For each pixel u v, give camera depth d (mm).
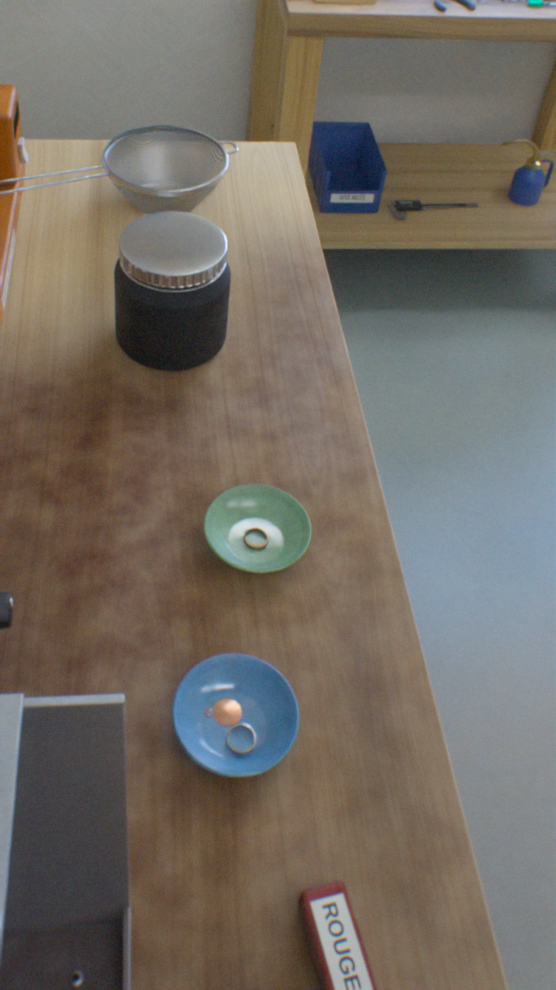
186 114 2551
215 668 661
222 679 661
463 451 2055
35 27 2361
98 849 478
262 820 602
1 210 1023
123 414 861
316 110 2572
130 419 857
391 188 2431
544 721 1602
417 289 2475
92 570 735
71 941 543
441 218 2340
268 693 655
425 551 1851
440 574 1813
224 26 2396
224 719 645
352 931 538
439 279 2513
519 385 2222
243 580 735
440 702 1618
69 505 780
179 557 748
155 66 2453
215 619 708
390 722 656
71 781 425
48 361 907
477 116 2622
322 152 2475
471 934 560
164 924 555
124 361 913
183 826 597
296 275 1030
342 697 668
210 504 789
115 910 537
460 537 1881
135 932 552
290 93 1942
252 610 716
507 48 2494
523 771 1536
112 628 698
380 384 2198
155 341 878
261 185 1162
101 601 715
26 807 439
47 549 747
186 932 553
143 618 706
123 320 888
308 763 631
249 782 620
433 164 2532
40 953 538
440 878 582
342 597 729
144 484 801
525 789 1515
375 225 2301
